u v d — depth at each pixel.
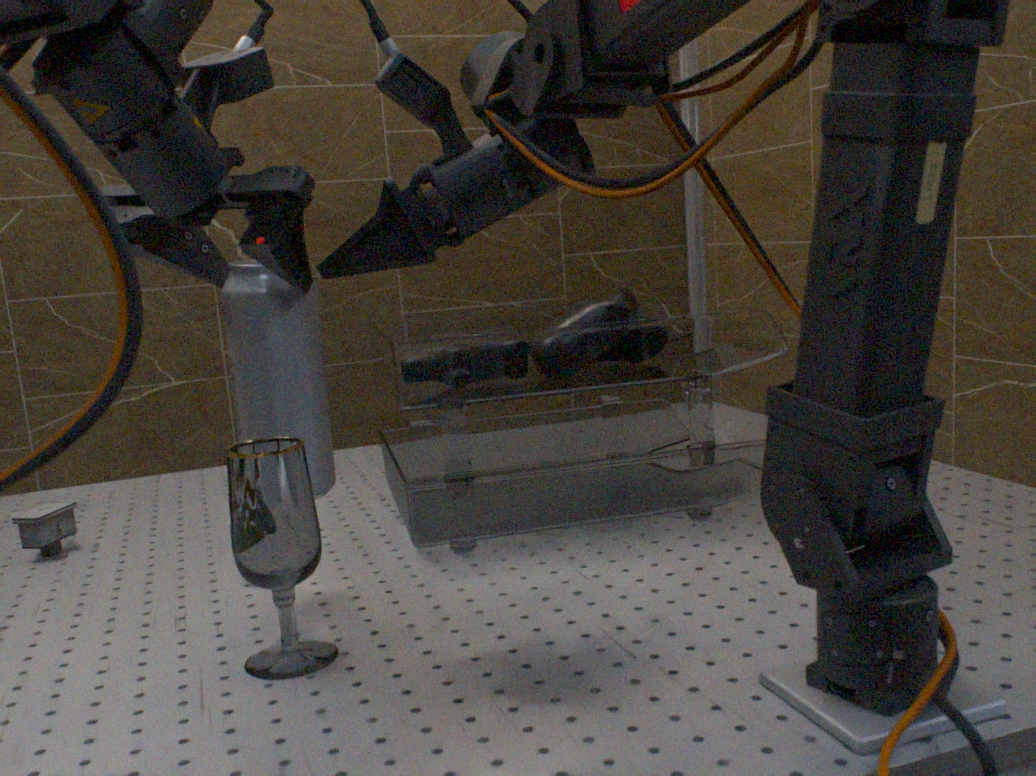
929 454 0.514
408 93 0.670
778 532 0.521
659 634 0.643
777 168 1.218
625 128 1.360
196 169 0.599
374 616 0.710
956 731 0.500
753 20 1.225
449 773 0.497
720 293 1.386
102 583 0.827
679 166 0.591
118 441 1.206
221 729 0.558
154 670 0.645
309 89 1.216
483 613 0.701
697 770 0.481
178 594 0.787
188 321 1.211
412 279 1.295
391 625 0.691
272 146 1.212
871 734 0.486
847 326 0.480
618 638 0.642
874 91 0.446
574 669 0.601
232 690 0.607
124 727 0.569
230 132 1.193
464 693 0.580
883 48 0.439
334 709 0.572
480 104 0.690
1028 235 0.874
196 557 0.880
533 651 0.631
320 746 0.531
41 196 1.137
